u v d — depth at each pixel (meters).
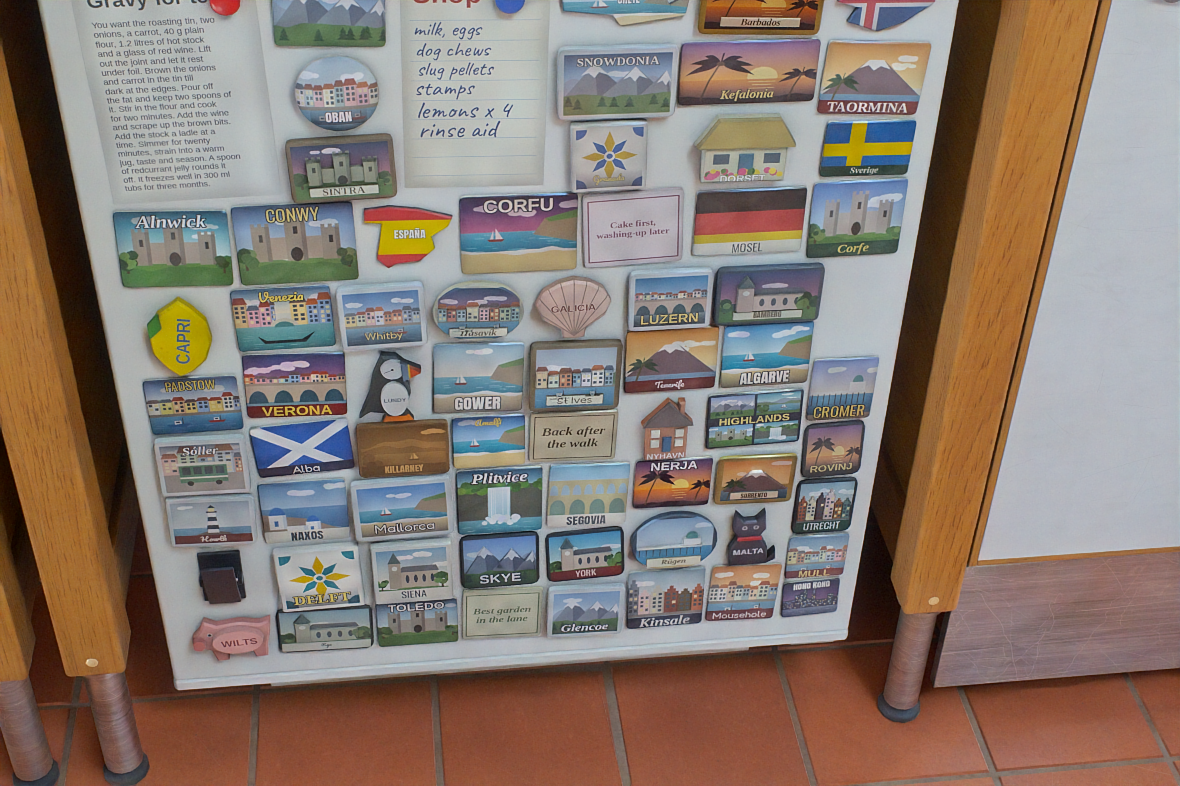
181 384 1.109
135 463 1.150
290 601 1.241
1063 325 1.147
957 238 1.130
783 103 1.035
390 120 1.007
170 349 1.081
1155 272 1.128
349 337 1.096
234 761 1.349
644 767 1.355
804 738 1.386
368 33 0.966
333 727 1.380
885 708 1.404
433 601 1.269
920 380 1.280
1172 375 1.190
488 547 1.240
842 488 1.249
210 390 1.115
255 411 1.131
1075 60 1.007
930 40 1.021
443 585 1.252
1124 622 1.366
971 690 1.433
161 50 0.959
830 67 1.020
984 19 1.098
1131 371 1.183
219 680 1.297
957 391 1.165
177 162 1.006
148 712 1.388
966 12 1.132
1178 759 1.381
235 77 0.976
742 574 1.294
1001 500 1.249
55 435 1.087
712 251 1.096
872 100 1.039
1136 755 1.380
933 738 1.389
